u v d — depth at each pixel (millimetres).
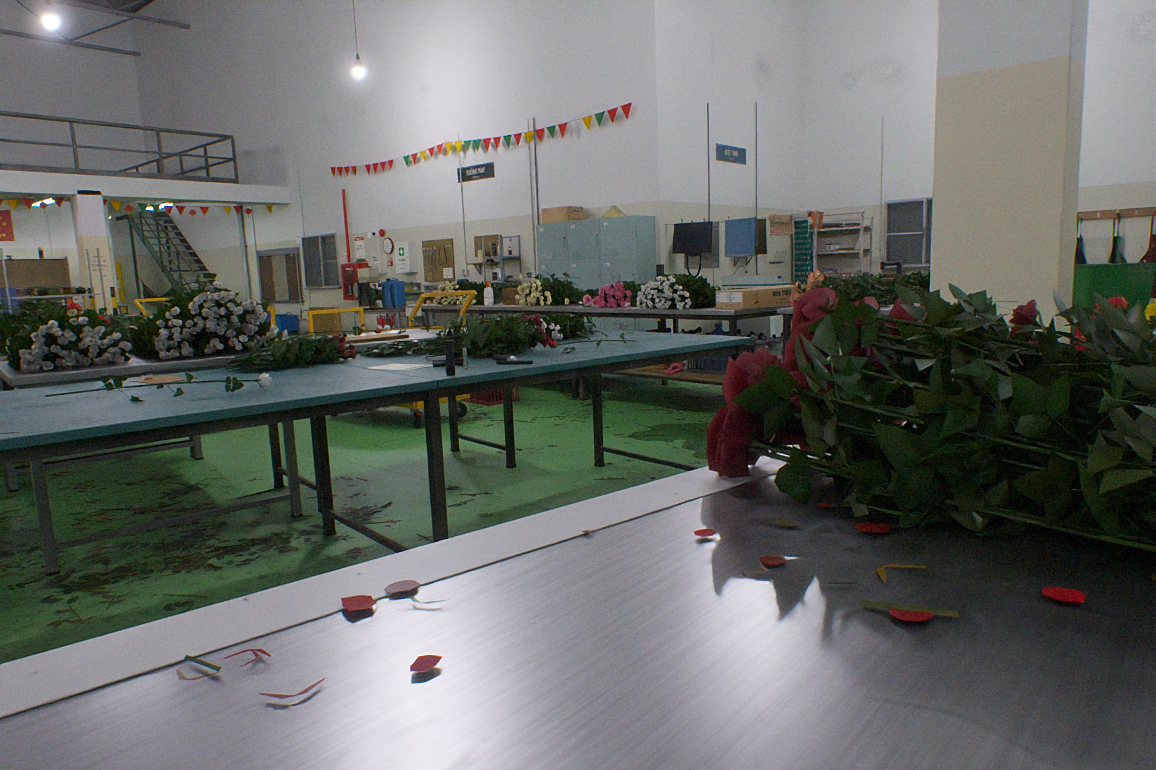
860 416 885
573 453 4759
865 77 12570
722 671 508
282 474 4227
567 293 7232
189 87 18668
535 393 7174
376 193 14359
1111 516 631
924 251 12325
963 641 535
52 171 13169
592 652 540
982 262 4224
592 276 10657
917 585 629
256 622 604
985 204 4175
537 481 4154
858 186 12885
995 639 536
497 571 694
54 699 503
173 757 439
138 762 435
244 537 3427
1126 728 431
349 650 557
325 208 15539
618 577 670
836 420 863
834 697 473
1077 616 565
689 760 418
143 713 485
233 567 3069
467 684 504
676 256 10696
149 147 20650
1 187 12579
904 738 430
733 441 929
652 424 5545
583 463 4503
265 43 16157
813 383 874
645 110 10244
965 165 4213
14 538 3539
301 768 424
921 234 12437
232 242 18324
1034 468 726
